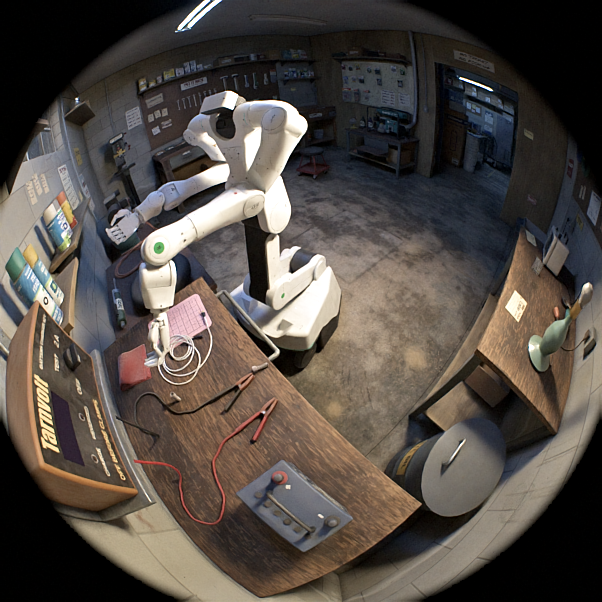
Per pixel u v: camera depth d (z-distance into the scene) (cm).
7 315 18.7
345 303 182.4
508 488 38.9
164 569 14.9
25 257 24.0
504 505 31.7
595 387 19.2
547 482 18.4
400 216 247.9
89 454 17.8
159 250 52.0
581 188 50.3
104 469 18.6
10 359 13.9
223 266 219.2
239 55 201.4
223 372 70.4
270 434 58.3
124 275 129.3
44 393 15.2
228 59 196.1
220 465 52.8
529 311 65.9
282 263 145.4
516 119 291.6
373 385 142.7
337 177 316.6
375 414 131.3
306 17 120.3
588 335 34.1
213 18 77.8
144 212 73.5
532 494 21.5
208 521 41.0
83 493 12.0
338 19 123.5
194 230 58.3
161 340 56.5
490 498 44.6
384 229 234.0
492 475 47.9
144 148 244.0
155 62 139.2
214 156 88.3
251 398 65.0
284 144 57.5
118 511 18.3
